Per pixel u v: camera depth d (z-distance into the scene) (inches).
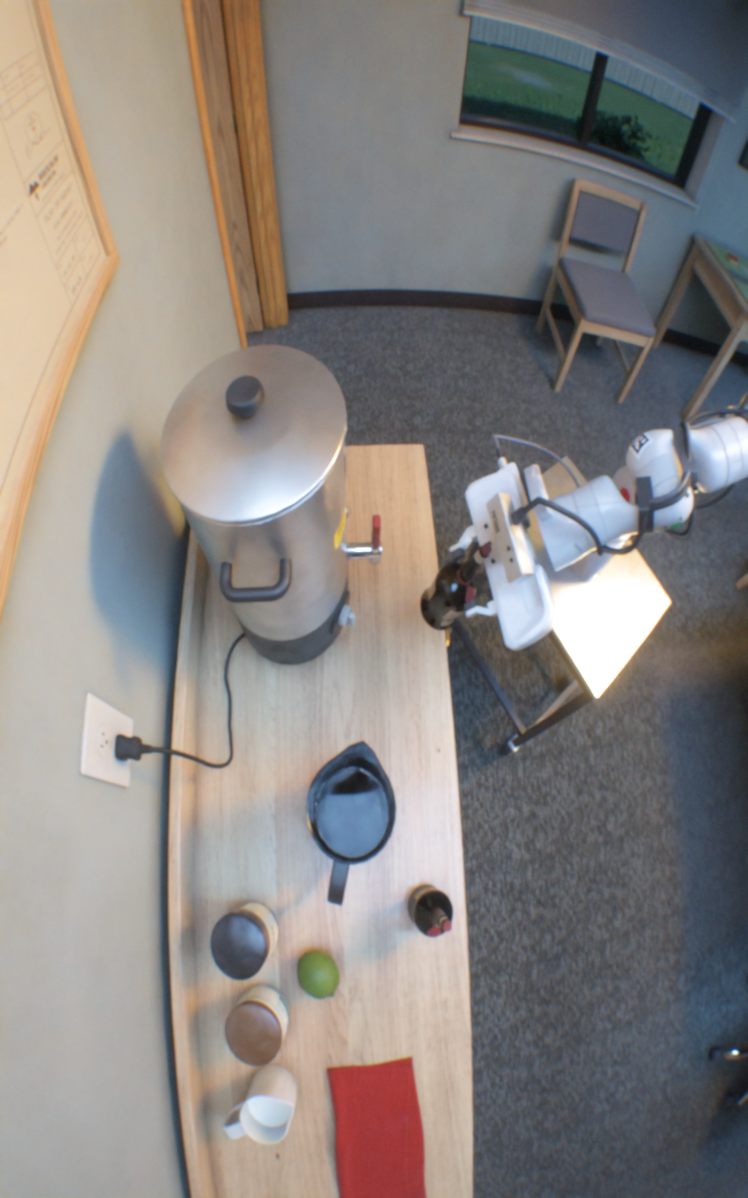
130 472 23.52
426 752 29.44
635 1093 42.34
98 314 18.52
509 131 65.08
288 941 25.05
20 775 12.99
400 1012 23.51
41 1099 9.22
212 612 32.65
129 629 23.32
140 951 20.06
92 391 18.76
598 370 90.98
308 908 25.85
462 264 86.55
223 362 19.59
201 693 30.54
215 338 39.96
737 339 65.78
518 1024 48.57
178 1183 16.22
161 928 23.21
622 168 64.93
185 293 30.89
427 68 53.28
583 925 53.18
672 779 60.06
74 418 17.33
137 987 18.84
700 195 62.91
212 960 24.34
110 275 18.14
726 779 59.44
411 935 25.31
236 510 16.79
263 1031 19.82
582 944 52.19
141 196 21.23
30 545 14.48
